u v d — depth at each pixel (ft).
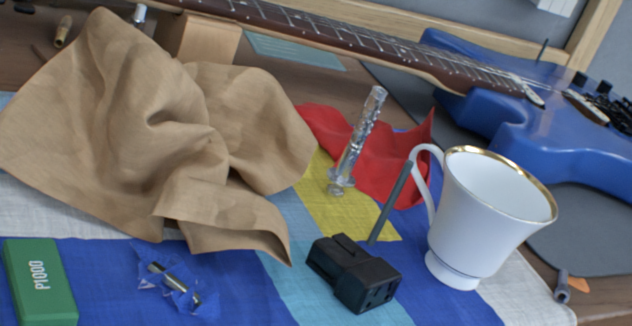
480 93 2.371
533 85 2.716
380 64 2.255
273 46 2.545
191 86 1.451
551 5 3.157
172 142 1.411
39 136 1.407
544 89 2.736
